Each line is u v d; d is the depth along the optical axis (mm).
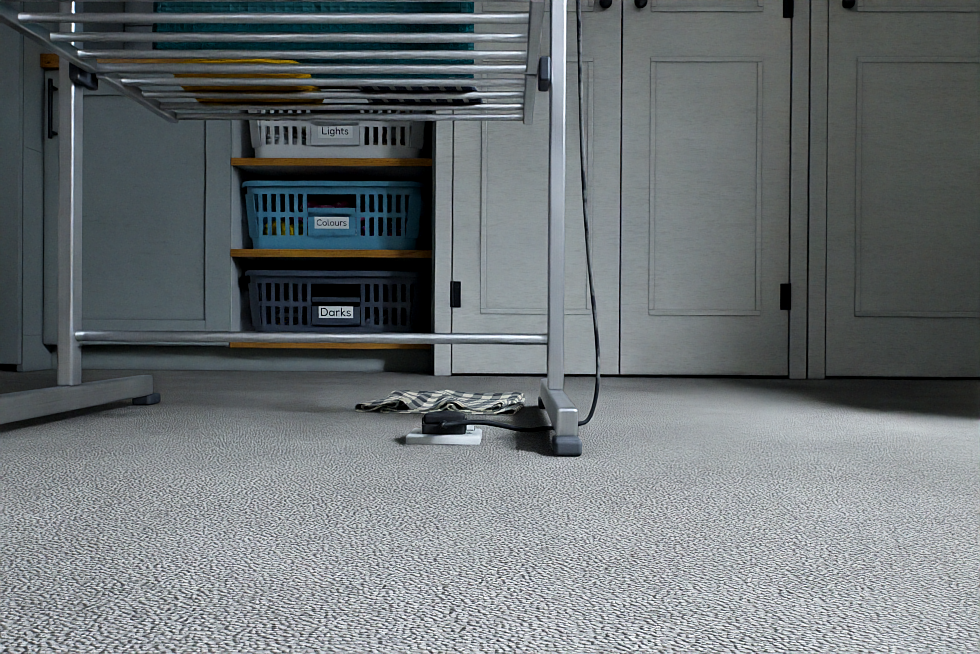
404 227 2921
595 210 2705
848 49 2689
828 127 2691
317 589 529
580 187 2706
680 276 2701
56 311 2885
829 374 2694
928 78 2685
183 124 2883
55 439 1192
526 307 2711
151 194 2886
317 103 1633
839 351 2693
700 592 529
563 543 645
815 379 2675
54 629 457
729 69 2696
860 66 2684
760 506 783
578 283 2707
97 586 532
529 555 611
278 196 2925
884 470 985
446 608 496
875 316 2688
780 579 557
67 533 665
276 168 2951
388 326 2920
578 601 510
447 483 885
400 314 2916
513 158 2709
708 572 572
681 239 2701
